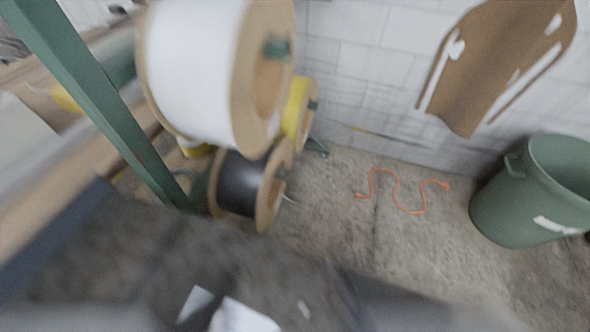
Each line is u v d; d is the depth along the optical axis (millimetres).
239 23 393
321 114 1696
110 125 450
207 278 93
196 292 83
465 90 1213
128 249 467
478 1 987
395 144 1695
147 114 756
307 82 1123
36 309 398
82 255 457
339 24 1216
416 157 1727
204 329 76
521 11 928
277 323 400
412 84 1334
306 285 439
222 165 849
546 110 1222
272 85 702
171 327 65
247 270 452
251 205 844
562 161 1288
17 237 492
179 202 723
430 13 1067
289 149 1049
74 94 405
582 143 1198
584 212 983
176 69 438
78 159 629
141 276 432
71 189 570
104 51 839
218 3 420
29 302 404
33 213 527
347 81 1442
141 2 1255
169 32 426
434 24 1093
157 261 455
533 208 1124
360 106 1547
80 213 482
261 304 417
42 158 582
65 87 397
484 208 1388
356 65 1350
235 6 415
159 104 497
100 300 410
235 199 852
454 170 1709
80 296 413
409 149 1691
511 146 1432
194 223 508
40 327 383
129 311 71
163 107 500
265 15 478
